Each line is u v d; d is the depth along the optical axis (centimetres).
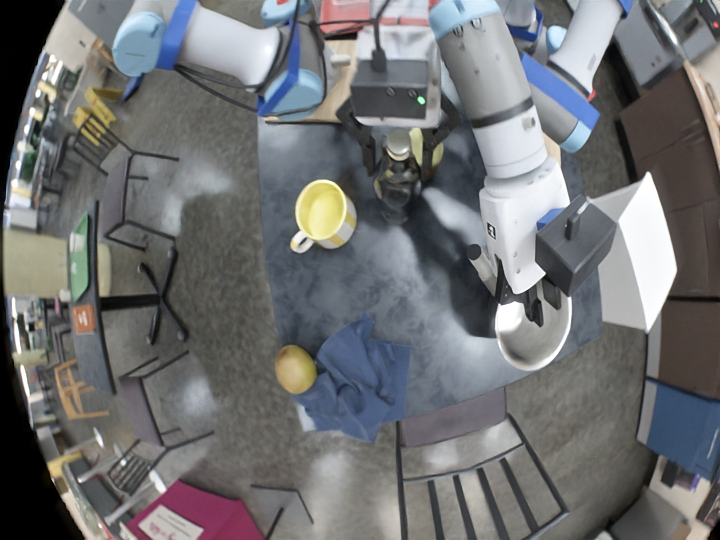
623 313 78.4
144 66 12.2
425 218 46.5
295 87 27.8
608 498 108.6
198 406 113.5
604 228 14.8
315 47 30.0
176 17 11.7
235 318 117.5
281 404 115.2
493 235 22.4
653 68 73.8
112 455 100.9
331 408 40.9
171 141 123.7
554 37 26.5
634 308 70.2
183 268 118.7
